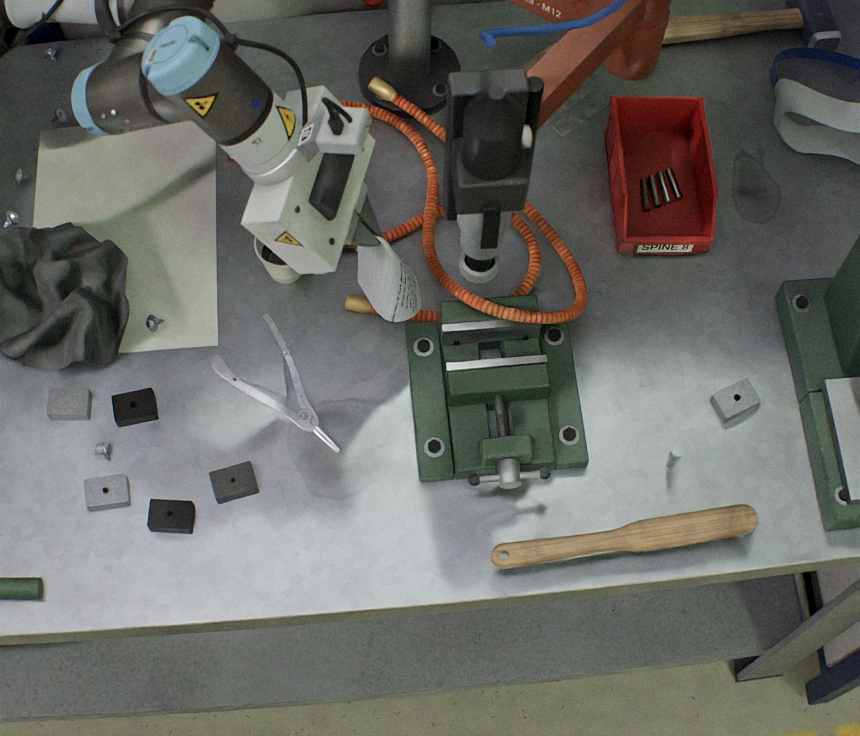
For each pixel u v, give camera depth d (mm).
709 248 1395
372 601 1233
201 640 1911
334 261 1098
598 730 2064
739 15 1494
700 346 1348
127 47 1018
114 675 1886
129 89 993
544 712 2075
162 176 1417
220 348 1336
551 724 2067
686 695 2089
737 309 1366
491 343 1329
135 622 1219
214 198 1407
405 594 1237
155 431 1298
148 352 1333
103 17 1068
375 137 1443
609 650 1918
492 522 1267
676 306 1366
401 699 2080
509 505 1275
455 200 1018
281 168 1040
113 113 1010
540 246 1391
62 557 1243
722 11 1531
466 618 1935
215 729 2052
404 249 1386
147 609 1225
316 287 1366
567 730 2063
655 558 1255
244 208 1403
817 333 1313
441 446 1277
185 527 1242
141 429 1298
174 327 1343
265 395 1310
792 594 1956
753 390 1311
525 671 1904
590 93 1474
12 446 1288
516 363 1268
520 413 1284
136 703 1870
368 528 1262
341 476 1283
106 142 1435
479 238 1068
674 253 1384
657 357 1342
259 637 1916
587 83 1480
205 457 1288
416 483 1282
